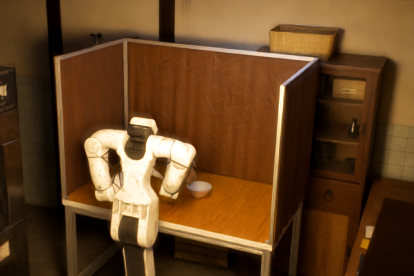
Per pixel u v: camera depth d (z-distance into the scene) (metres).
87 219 5.078
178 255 4.502
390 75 3.882
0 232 3.346
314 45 3.661
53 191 5.180
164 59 3.908
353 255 3.066
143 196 2.907
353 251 3.105
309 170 3.743
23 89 4.967
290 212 3.388
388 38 3.820
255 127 3.809
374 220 3.455
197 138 3.986
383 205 1.242
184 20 4.277
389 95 3.922
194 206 3.528
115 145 2.910
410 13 3.732
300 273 4.129
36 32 4.759
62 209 5.202
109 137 2.917
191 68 3.855
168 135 4.074
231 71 3.753
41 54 4.804
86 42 4.623
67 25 4.638
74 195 3.625
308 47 3.679
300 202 3.679
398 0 3.734
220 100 3.848
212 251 4.393
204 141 3.978
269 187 3.832
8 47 4.898
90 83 3.688
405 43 3.793
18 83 4.967
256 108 3.766
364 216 3.499
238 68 3.734
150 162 2.887
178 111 3.984
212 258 4.411
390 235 1.119
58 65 3.301
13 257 3.478
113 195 3.027
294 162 3.285
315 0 3.910
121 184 3.090
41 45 4.779
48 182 5.170
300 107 3.198
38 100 4.947
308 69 3.248
